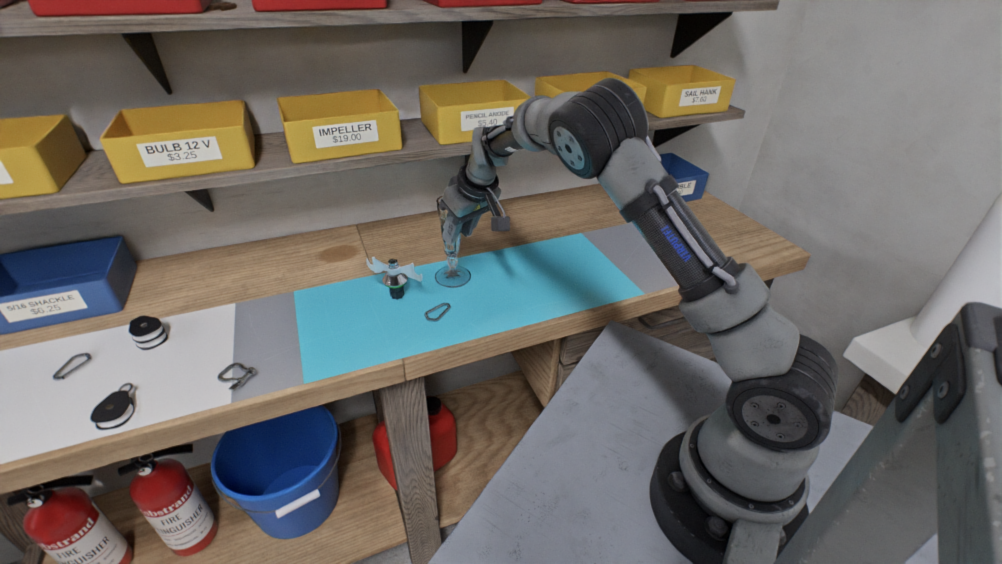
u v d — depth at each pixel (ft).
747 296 1.410
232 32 2.910
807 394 1.378
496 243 3.688
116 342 2.724
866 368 2.789
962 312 0.609
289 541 3.904
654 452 2.175
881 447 0.693
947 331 0.612
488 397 5.153
